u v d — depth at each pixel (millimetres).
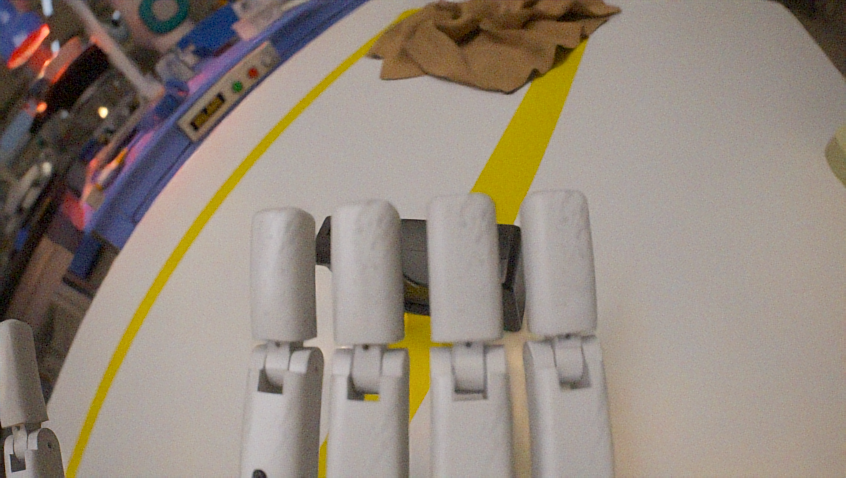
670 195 146
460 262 62
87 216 436
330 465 51
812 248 95
